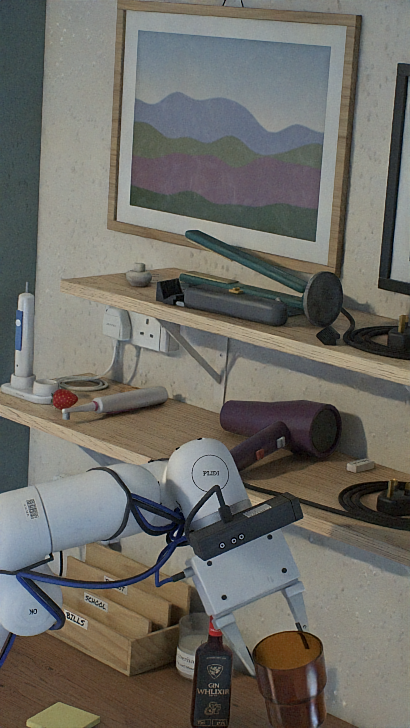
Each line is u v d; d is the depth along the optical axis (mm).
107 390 2487
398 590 2183
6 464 2715
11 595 1669
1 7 2499
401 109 2057
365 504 1994
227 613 1711
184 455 1714
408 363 1855
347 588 2250
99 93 2499
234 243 2317
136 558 2576
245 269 2316
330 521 1918
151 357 2488
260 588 1712
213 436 2262
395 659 2202
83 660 2407
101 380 2533
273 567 1721
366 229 2143
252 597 1709
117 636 2369
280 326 2023
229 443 2231
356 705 2266
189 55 2333
